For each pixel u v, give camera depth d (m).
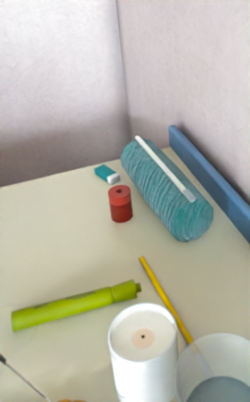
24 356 0.404
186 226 0.507
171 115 0.783
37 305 0.433
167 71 0.755
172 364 0.350
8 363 0.398
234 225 0.558
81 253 0.524
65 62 1.001
